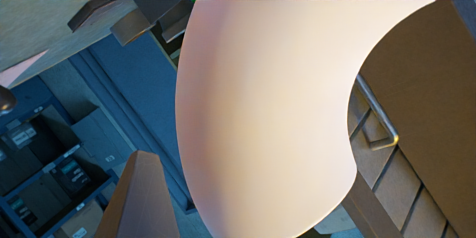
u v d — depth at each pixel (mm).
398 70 708
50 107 3664
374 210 701
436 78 685
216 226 177
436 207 818
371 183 722
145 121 3397
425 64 683
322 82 157
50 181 3766
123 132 3334
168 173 3431
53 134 3813
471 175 736
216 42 156
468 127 699
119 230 97
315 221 167
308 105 157
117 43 3433
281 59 150
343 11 147
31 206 3629
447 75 675
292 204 164
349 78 166
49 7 593
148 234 102
